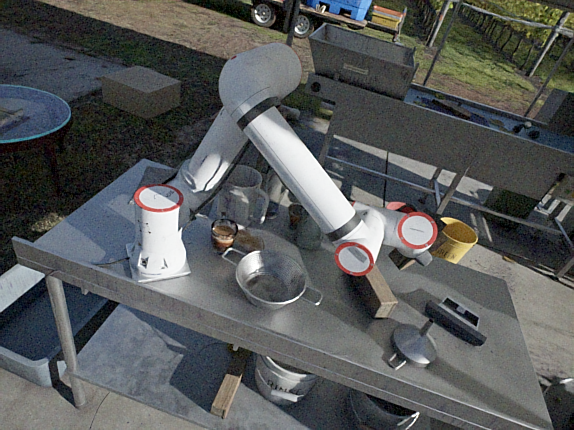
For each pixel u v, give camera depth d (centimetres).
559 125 307.9
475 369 100.9
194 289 101.4
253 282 107.9
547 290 279.3
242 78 68.0
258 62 70.3
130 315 156.8
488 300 124.2
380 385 89.0
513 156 248.7
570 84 1038.3
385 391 90.1
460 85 747.0
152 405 131.5
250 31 715.1
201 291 101.4
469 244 256.4
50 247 101.8
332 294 111.0
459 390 94.6
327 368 90.5
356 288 115.1
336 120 265.2
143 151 307.7
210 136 91.1
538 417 93.4
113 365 139.0
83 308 184.3
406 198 341.9
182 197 95.4
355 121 262.3
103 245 106.5
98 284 95.1
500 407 93.3
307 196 72.0
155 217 90.1
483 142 248.6
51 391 152.5
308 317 102.4
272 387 134.0
